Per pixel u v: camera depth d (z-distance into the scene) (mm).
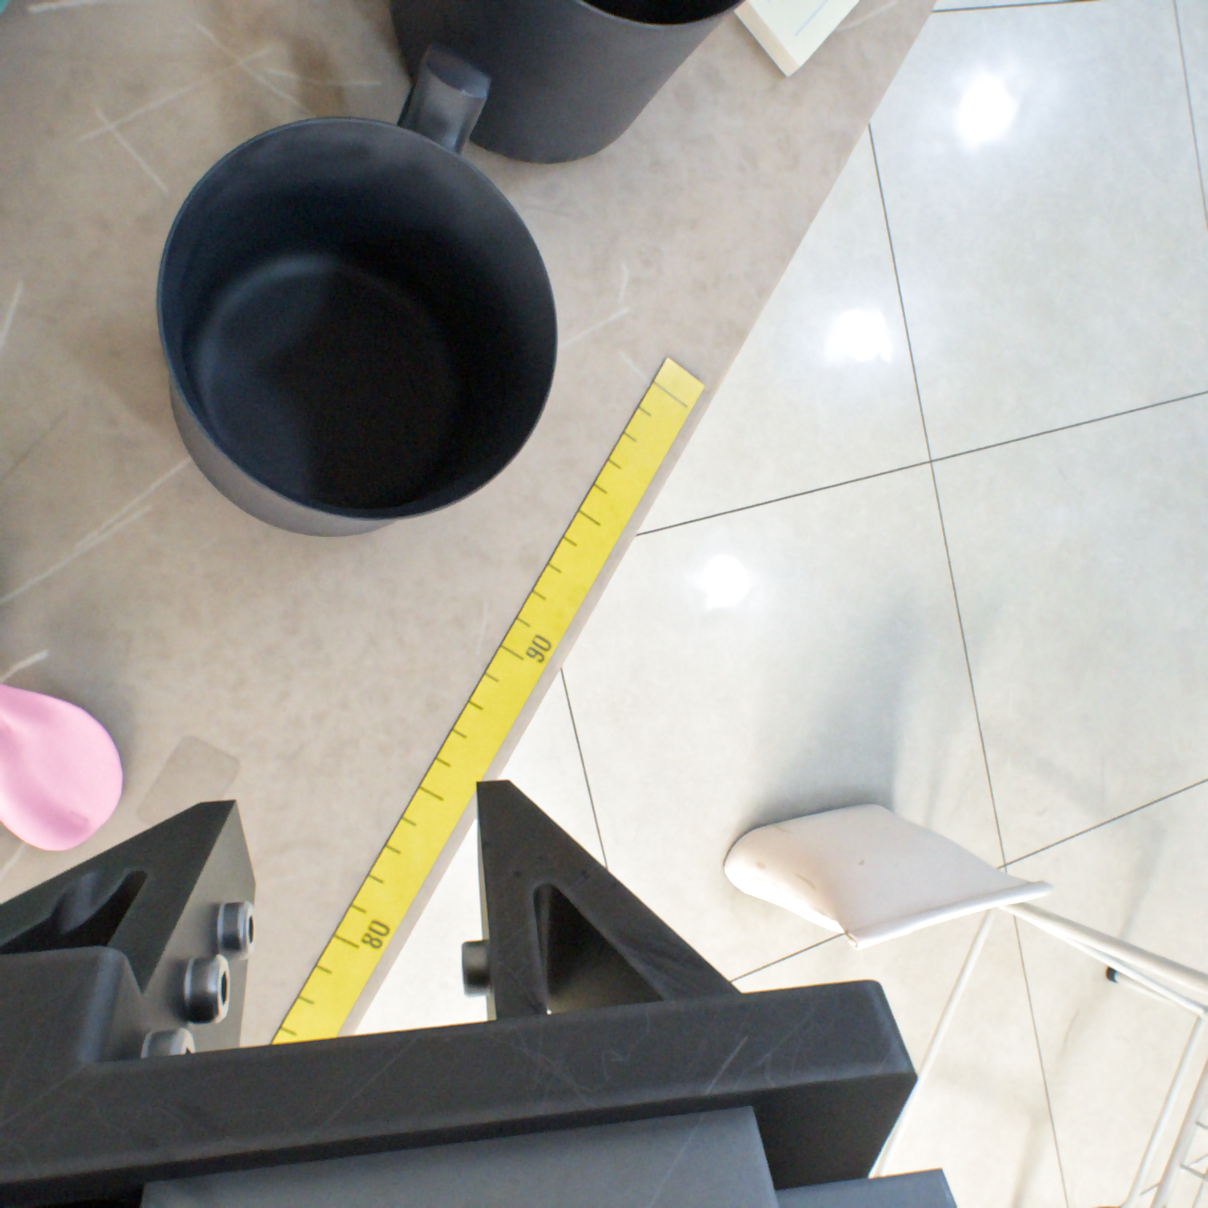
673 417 348
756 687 1386
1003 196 1502
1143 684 1626
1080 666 1580
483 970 112
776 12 347
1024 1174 1573
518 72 276
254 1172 67
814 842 1289
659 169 344
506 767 1269
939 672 1489
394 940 321
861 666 1443
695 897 1364
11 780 267
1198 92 1626
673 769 1347
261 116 300
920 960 1494
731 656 1371
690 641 1350
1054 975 1581
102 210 287
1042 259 1530
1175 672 1648
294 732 309
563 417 335
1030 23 1509
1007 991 1551
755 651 1384
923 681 1480
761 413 1375
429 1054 71
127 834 294
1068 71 1536
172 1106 67
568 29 251
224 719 302
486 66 281
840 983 77
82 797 285
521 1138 70
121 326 289
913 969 1490
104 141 286
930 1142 1510
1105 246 1571
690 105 347
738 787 1381
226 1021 110
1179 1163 995
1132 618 1613
